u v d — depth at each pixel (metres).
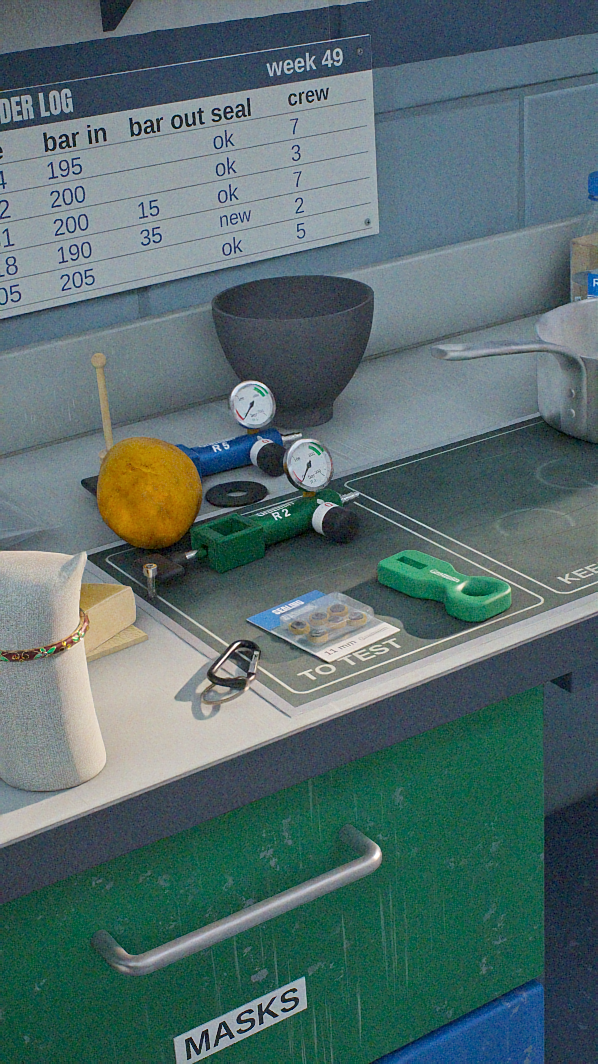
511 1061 1.254
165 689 1.055
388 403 1.520
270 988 1.088
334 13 1.539
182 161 1.489
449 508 1.290
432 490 1.325
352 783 1.071
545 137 1.720
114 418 1.505
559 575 1.169
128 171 1.463
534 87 1.695
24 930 0.962
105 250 1.475
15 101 1.385
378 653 1.080
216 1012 1.068
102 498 1.242
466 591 1.136
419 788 1.107
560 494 1.301
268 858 1.051
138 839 0.958
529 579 1.166
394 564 1.167
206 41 1.473
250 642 1.092
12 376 1.436
